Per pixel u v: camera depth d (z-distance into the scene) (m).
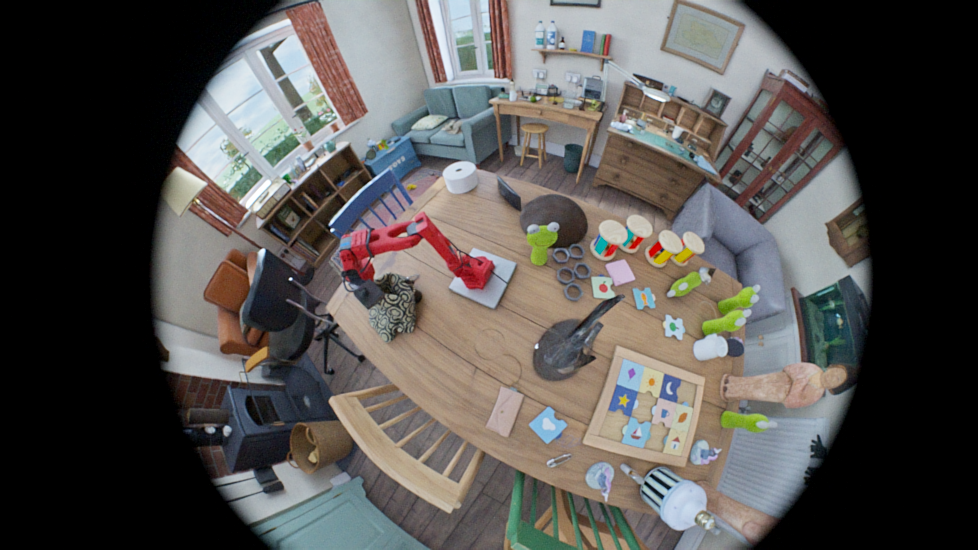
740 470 0.421
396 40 1.147
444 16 1.094
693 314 0.474
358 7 0.593
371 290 0.298
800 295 0.461
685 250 0.502
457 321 0.509
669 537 0.450
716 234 0.912
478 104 1.696
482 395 0.421
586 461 0.332
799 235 0.596
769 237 0.666
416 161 2.166
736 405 0.322
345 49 0.837
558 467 0.332
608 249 0.537
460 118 2.061
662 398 0.371
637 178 1.501
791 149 0.459
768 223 0.932
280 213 1.076
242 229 0.862
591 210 0.679
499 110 1.528
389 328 0.475
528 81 1.510
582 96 1.287
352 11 0.589
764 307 0.564
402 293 0.448
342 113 1.237
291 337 0.709
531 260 0.577
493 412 0.395
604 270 0.561
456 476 0.812
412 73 1.607
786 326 0.491
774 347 0.533
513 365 0.452
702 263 0.556
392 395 1.039
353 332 0.498
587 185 1.869
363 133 1.609
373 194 0.692
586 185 1.869
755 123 0.570
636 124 1.138
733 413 0.291
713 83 0.685
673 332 0.451
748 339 0.741
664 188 1.410
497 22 0.964
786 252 0.714
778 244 0.803
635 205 1.725
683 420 0.334
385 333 0.471
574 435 0.366
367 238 0.284
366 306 0.284
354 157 1.467
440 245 0.369
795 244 0.631
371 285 0.301
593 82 1.132
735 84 0.570
